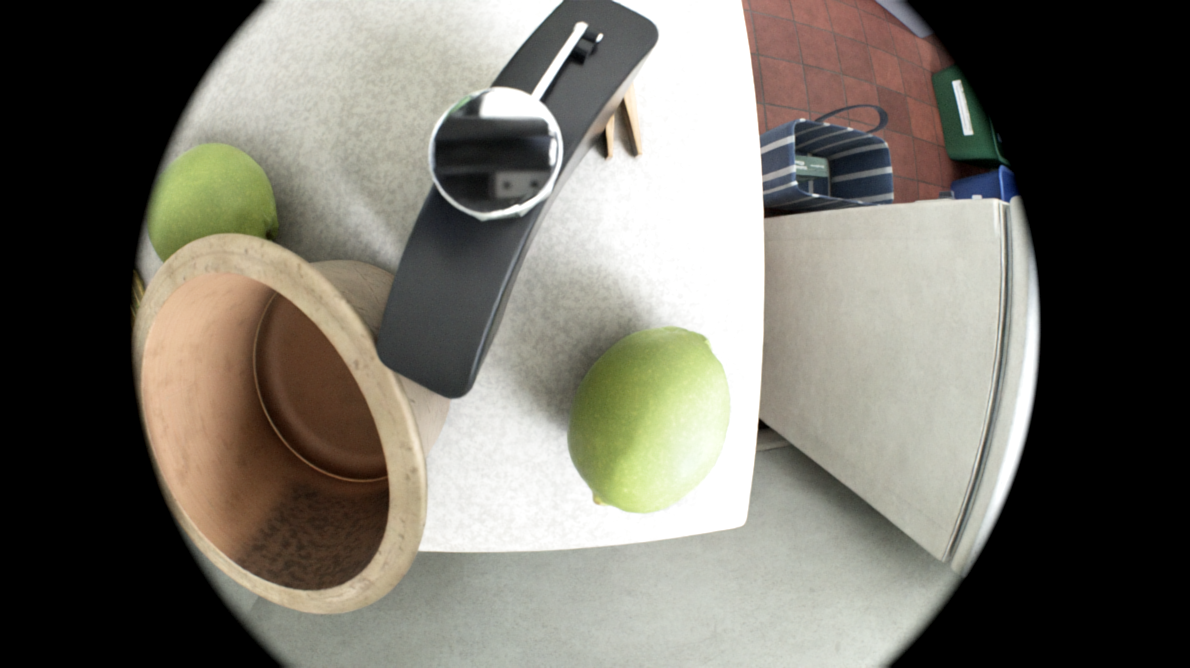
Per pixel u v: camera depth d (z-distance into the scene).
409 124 0.173
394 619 0.539
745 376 0.205
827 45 1.062
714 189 0.190
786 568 0.636
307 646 0.433
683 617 0.559
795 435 0.893
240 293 0.131
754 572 0.641
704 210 0.191
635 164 0.185
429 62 0.169
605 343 0.196
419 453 0.098
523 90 0.085
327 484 0.169
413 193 0.178
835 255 0.734
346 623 0.507
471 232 0.088
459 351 0.091
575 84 0.086
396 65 0.168
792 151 0.837
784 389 0.947
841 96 1.090
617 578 0.665
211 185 0.117
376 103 0.170
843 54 1.070
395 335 0.089
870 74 1.087
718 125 0.186
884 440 0.601
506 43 0.171
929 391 0.502
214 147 0.124
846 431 0.710
